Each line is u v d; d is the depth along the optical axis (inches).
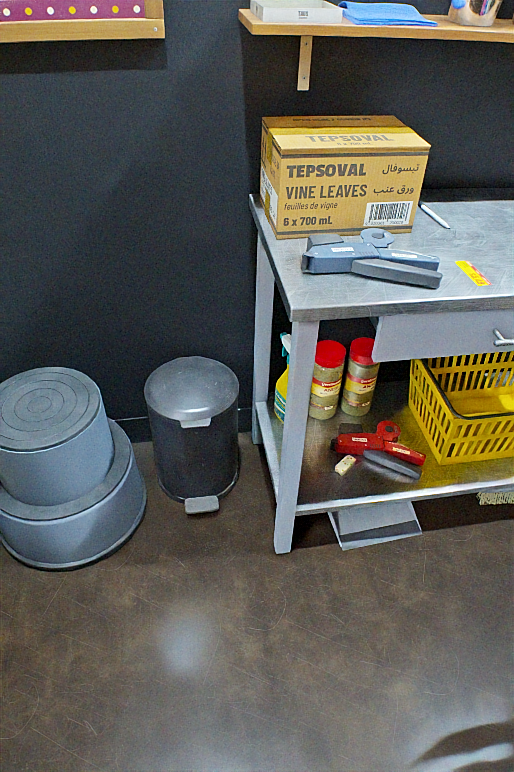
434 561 58.28
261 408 63.77
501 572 57.44
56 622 51.95
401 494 55.14
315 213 42.17
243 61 43.04
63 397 52.11
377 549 59.22
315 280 38.73
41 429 48.94
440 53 44.87
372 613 53.77
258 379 62.13
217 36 41.53
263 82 44.35
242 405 68.90
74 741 44.34
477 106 48.39
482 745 44.98
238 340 61.94
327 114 46.91
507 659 50.54
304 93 45.44
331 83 45.23
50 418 50.07
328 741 45.09
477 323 40.18
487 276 40.08
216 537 59.75
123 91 43.06
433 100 47.46
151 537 59.45
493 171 52.98
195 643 51.03
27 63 40.53
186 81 43.35
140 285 55.19
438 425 56.31
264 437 60.39
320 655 50.55
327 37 42.79
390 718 46.55
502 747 44.85
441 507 63.60
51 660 49.25
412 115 48.09
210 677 48.76
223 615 53.19
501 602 54.88
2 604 53.02
